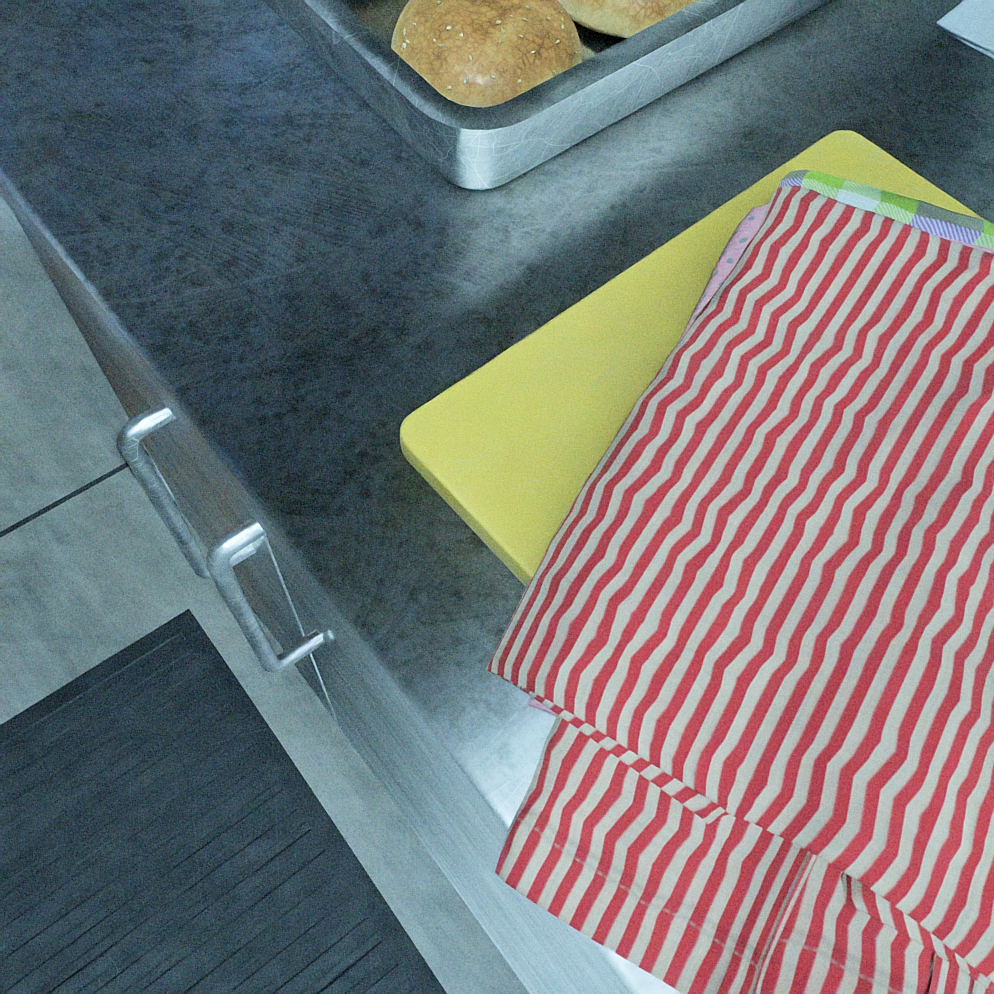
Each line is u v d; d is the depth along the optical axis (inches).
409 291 17.86
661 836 12.52
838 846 11.54
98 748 46.59
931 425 14.59
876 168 18.96
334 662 27.83
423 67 19.40
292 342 17.19
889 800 11.68
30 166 18.95
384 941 42.99
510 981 42.60
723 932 12.11
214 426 16.28
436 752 14.82
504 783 13.59
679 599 13.29
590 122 19.10
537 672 13.16
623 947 12.38
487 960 42.96
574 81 16.95
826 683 12.63
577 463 15.51
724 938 12.07
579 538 13.86
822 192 17.73
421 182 19.20
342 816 45.64
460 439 15.65
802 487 14.28
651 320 16.98
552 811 12.68
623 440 14.43
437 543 15.37
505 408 15.97
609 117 19.45
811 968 11.89
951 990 11.52
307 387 16.74
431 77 19.36
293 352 17.08
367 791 46.22
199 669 48.62
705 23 18.93
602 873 12.56
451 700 14.14
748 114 20.45
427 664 14.39
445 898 44.10
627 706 12.75
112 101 19.91
